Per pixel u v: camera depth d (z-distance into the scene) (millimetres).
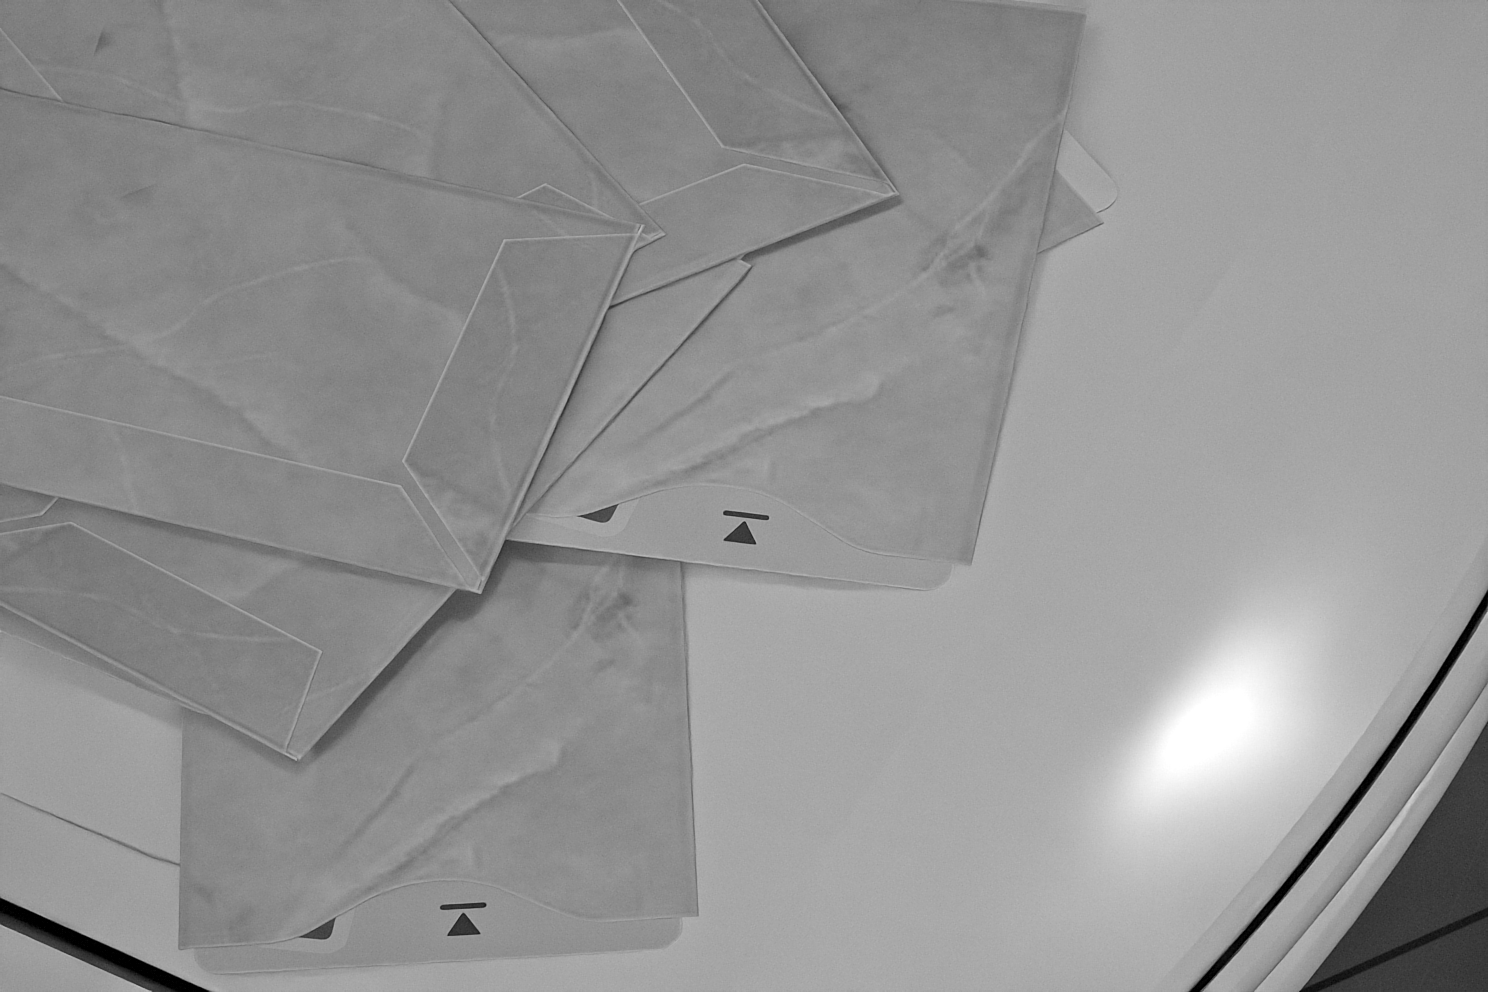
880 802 340
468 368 351
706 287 357
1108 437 352
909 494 352
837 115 360
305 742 345
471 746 351
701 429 354
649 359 355
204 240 358
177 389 352
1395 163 360
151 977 375
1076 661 343
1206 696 341
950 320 357
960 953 334
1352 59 365
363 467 348
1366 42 366
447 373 351
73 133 362
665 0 366
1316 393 351
